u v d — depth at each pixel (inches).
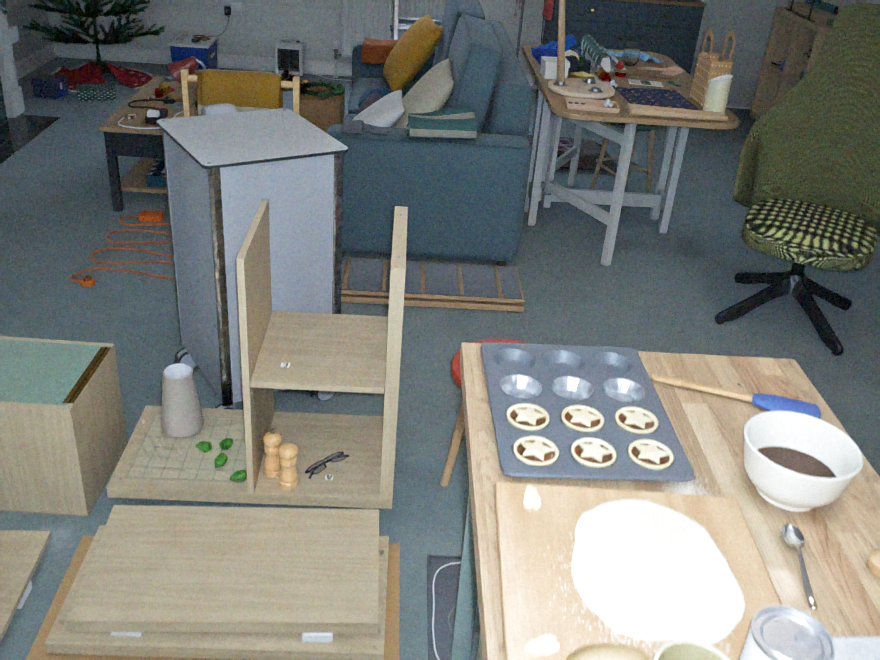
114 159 159.98
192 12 260.10
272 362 87.07
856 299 154.29
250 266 80.99
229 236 96.52
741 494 47.55
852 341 140.33
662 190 177.51
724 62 144.97
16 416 86.84
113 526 85.37
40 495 91.83
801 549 44.04
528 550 41.70
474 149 141.70
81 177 179.15
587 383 54.88
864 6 135.20
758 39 267.31
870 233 134.71
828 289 146.63
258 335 87.93
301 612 77.66
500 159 142.49
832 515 46.54
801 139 142.91
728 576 40.90
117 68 244.49
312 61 267.52
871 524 46.12
